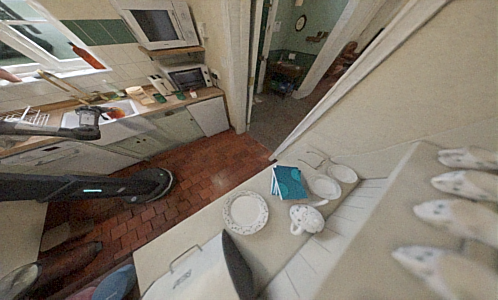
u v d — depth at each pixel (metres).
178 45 0.879
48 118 0.912
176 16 0.754
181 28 0.816
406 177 0.269
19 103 0.881
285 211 0.513
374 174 0.539
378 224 0.209
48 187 0.511
